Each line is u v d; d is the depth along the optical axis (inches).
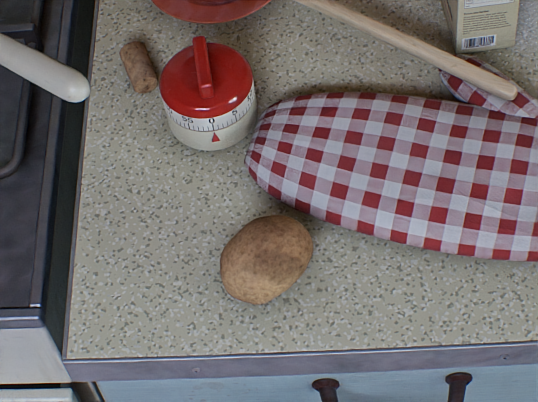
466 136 36.06
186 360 34.14
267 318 34.58
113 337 34.65
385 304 34.50
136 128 38.40
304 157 35.97
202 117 36.05
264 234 33.76
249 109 36.95
